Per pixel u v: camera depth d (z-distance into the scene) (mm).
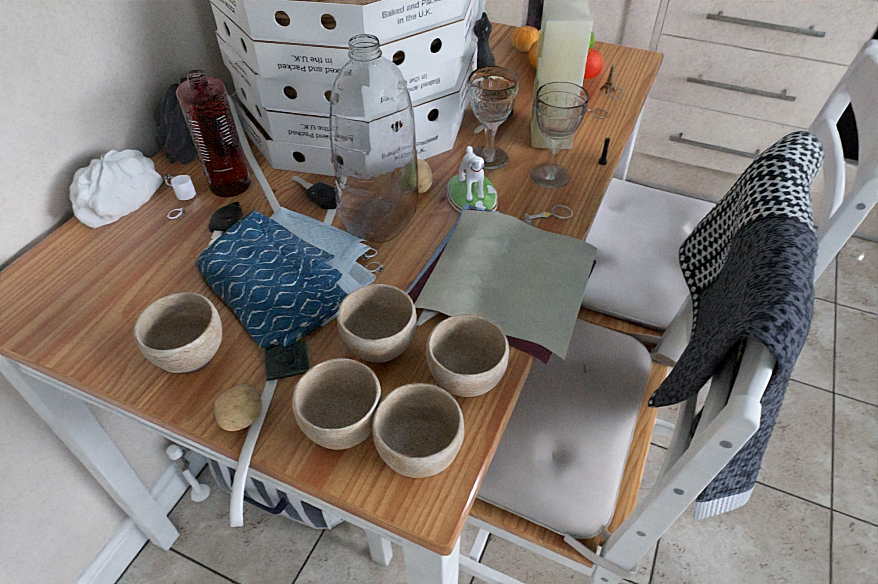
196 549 1313
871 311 1753
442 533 591
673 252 1206
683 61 1779
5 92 795
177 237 881
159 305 715
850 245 1939
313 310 760
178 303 728
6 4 765
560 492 887
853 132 1721
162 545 1290
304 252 821
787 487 1399
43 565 1097
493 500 895
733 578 1267
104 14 889
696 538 1322
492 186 943
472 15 957
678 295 1134
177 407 689
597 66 1146
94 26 880
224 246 816
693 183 2084
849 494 1387
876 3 1506
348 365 657
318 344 748
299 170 985
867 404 1546
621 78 1182
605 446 935
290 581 1268
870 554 1298
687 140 1893
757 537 1323
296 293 765
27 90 820
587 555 852
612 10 1772
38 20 806
